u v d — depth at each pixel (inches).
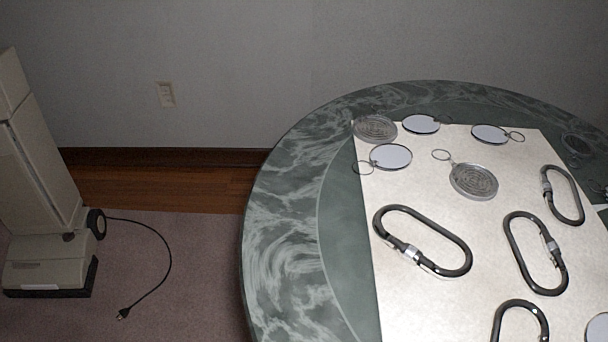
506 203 14.32
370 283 11.77
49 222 36.00
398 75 46.27
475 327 10.20
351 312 10.97
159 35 42.95
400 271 11.97
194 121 51.93
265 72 46.59
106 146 55.29
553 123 19.60
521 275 11.26
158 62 45.52
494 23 40.35
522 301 10.29
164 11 40.82
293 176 15.81
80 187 52.82
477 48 42.88
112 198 51.15
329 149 17.25
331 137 17.98
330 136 18.04
